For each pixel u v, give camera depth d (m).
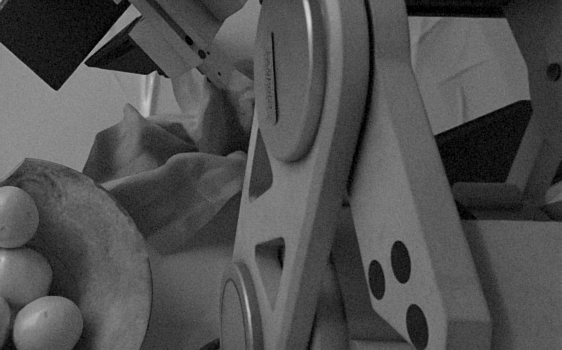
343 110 0.112
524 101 0.505
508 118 0.498
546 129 0.148
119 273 0.485
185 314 0.513
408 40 0.110
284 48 0.130
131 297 0.466
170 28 0.384
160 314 0.514
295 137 0.122
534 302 0.090
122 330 0.453
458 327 0.087
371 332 0.135
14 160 0.613
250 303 0.160
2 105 0.655
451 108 0.630
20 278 0.483
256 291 0.162
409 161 0.100
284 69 0.130
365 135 0.114
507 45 0.679
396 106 0.105
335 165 0.118
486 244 0.095
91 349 0.465
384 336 0.134
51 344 0.448
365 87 0.111
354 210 0.118
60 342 0.449
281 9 0.132
